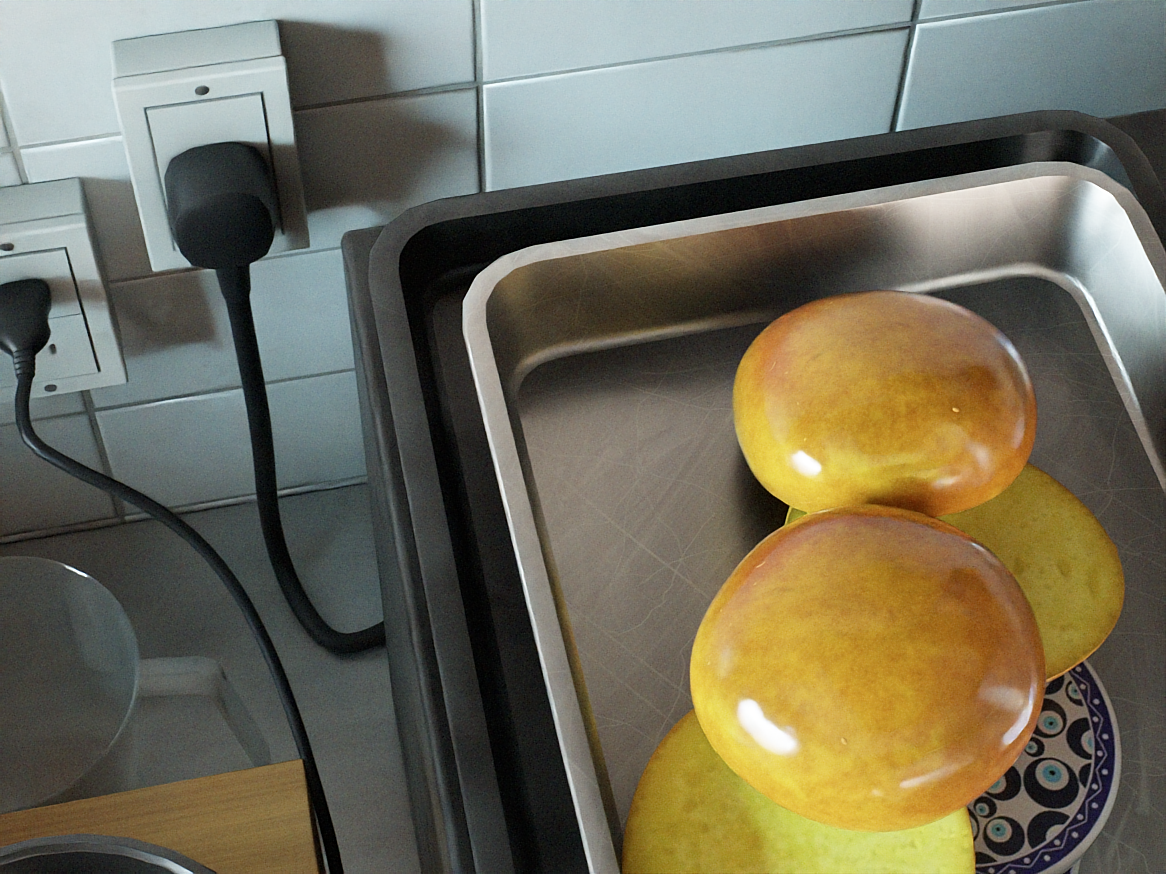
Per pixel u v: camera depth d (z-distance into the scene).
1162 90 1.061
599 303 0.733
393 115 0.955
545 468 0.714
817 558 0.611
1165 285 0.713
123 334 1.035
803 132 1.026
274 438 1.129
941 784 0.582
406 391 0.707
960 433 0.652
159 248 0.945
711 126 1.008
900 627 0.592
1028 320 0.758
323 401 1.113
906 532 0.619
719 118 1.005
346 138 0.960
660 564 0.693
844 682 0.584
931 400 0.654
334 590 1.132
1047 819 0.621
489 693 0.657
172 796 0.877
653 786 0.619
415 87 0.945
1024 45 1.011
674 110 0.994
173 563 1.139
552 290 0.723
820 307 0.698
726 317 0.752
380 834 1.050
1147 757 0.656
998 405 0.661
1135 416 0.733
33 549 1.142
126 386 1.068
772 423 0.665
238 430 1.116
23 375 0.915
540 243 0.767
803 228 0.731
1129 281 0.733
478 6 0.916
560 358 0.741
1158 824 0.643
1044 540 0.667
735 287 0.744
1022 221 0.755
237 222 0.895
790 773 0.585
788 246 0.735
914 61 1.003
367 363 0.749
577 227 0.766
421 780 0.795
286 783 0.882
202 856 0.862
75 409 1.072
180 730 1.081
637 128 0.998
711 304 0.747
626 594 0.685
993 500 0.679
